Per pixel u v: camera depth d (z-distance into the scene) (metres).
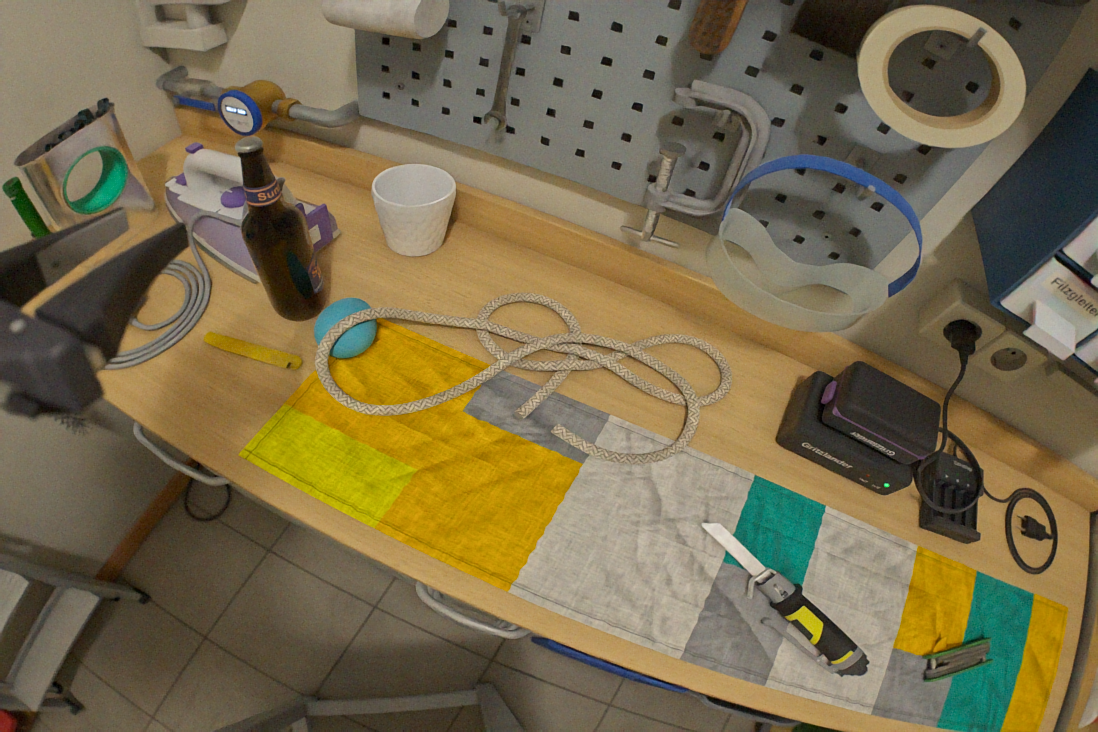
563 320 0.599
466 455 0.491
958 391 0.559
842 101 0.346
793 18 0.304
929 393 0.563
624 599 0.440
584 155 0.500
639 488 0.500
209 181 0.530
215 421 0.469
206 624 1.052
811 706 0.401
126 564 1.082
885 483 0.507
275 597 1.125
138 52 0.524
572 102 0.451
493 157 0.568
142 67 0.551
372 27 0.370
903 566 0.491
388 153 0.622
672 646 0.421
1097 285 0.224
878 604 0.464
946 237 0.416
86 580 0.820
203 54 0.559
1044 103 0.264
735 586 0.459
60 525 0.839
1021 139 0.302
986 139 0.260
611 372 0.570
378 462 0.475
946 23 0.212
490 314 0.580
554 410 0.533
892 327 0.534
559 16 0.376
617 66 0.401
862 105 0.341
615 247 0.594
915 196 0.384
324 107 0.587
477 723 1.042
